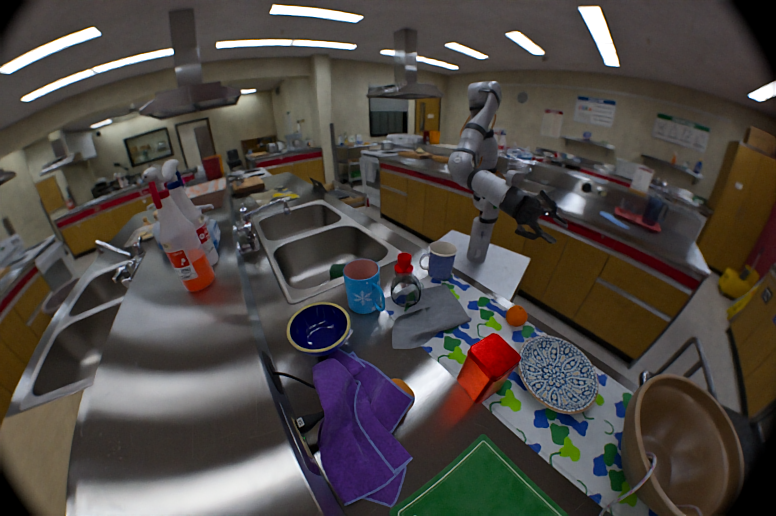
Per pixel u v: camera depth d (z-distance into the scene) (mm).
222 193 1219
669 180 2389
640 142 2628
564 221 450
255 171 2654
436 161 2563
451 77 5431
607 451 249
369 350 514
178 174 473
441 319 574
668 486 138
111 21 821
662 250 830
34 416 190
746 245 1212
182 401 254
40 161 2331
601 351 1282
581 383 373
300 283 1020
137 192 3090
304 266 1065
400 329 563
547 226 1463
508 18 1814
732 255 1438
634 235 968
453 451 317
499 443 317
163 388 265
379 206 3629
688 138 1880
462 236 1232
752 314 666
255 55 2957
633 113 2541
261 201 1485
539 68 3508
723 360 800
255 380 301
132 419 209
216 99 1777
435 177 2427
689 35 668
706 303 1366
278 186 1819
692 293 709
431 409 388
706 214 1744
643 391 230
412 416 379
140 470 156
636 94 2358
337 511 215
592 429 293
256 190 1766
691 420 179
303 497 176
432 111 5801
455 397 405
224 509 150
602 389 355
